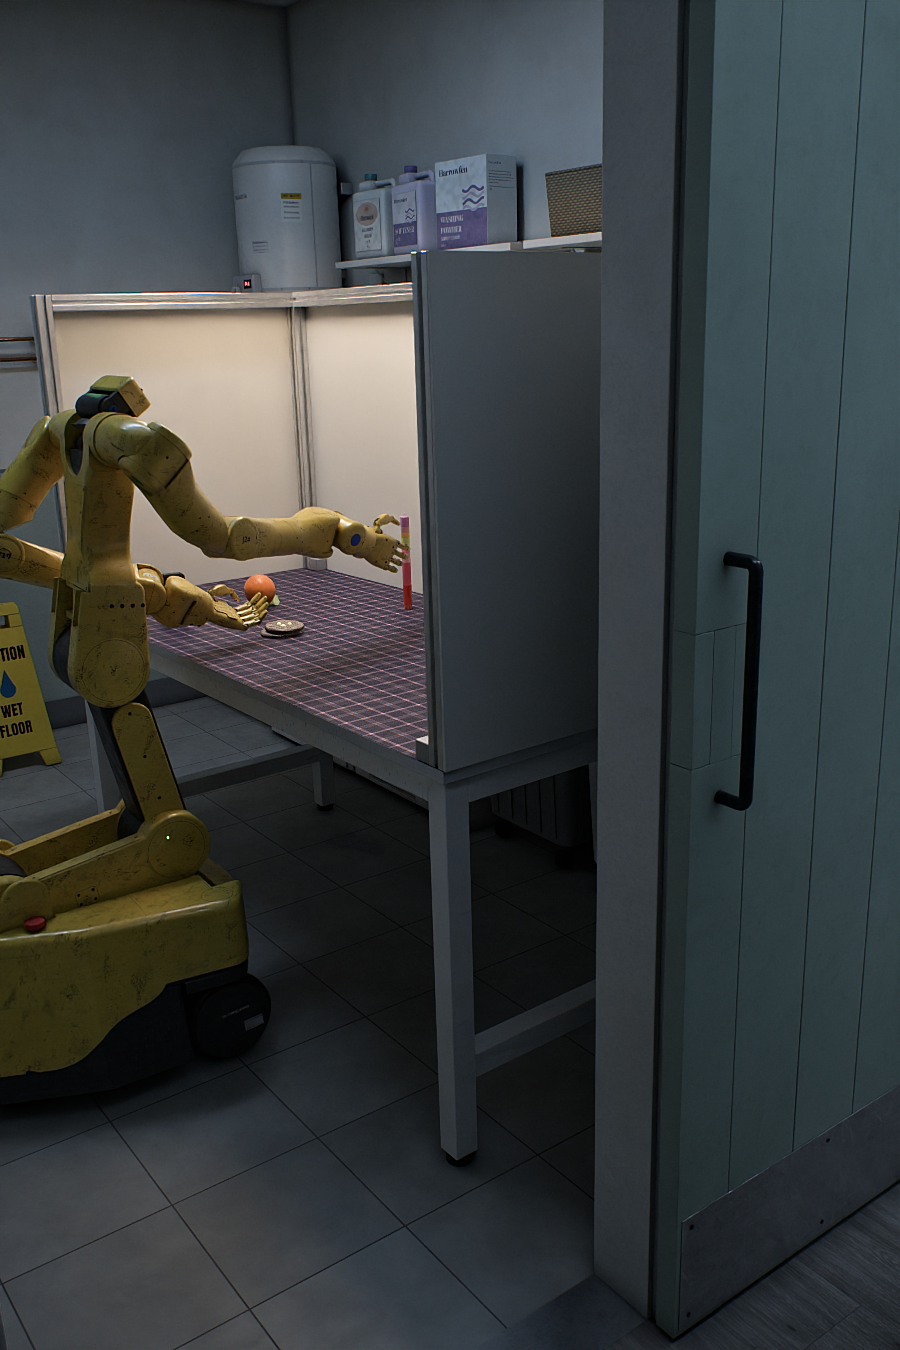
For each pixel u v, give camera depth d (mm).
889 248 1555
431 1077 2484
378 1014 2718
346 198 4606
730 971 1694
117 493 2331
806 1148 1918
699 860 1598
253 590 3140
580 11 3463
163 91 4489
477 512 1888
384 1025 2675
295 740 4478
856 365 1567
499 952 2970
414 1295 1926
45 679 4711
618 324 1506
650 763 1614
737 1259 1869
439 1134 2308
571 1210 2100
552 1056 2542
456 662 1927
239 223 4484
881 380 1605
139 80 4430
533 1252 2008
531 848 3553
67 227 4393
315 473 3603
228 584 3485
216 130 4639
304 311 3469
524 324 1865
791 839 1712
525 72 3691
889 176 1524
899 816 1869
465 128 3968
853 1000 1907
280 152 4338
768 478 1513
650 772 1617
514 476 1918
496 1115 2358
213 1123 2361
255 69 4677
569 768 2161
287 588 3406
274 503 3588
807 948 1797
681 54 1357
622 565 1584
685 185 1374
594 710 2145
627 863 1692
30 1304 1932
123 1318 1899
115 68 4371
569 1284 1939
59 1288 1963
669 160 1390
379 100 4318
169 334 3281
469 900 2080
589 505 2031
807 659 1642
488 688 1981
